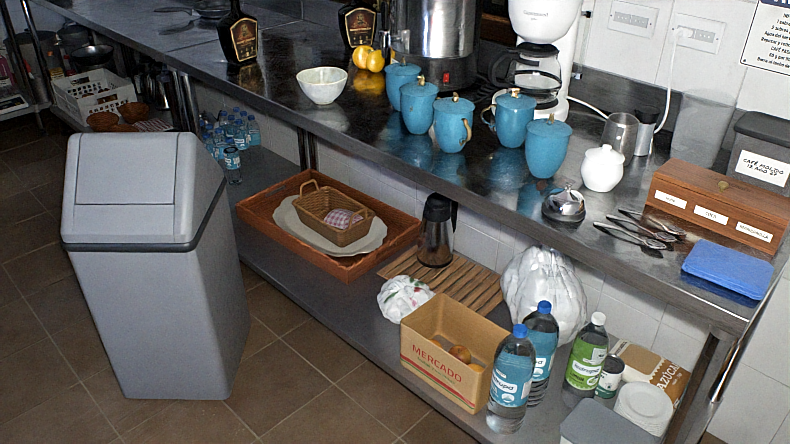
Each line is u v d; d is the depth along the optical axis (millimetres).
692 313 915
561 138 1138
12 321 2106
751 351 1533
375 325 1839
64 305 2187
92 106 3069
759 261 943
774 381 1517
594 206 1120
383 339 1788
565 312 1644
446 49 1529
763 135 1092
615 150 1159
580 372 1475
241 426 1747
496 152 1308
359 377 1918
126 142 1481
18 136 3451
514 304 1742
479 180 1200
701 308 901
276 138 2840
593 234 1040
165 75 2890
